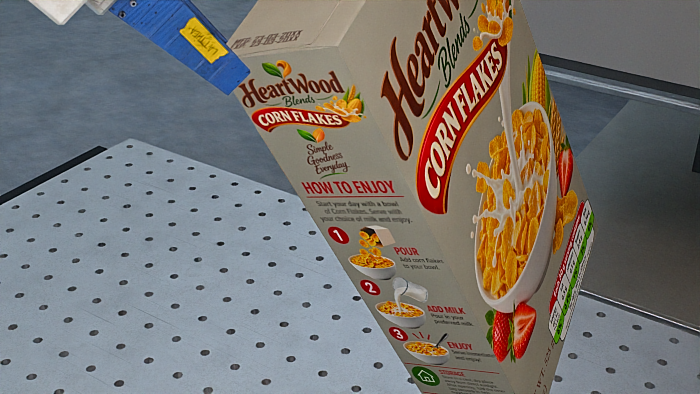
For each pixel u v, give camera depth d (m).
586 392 1.109
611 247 2.478
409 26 0.445
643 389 1.114
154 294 1.277
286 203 1.492
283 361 1.156
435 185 0.468
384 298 0.530
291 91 0.426
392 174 0.442
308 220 1.447
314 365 1.150
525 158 0.569
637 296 2.288
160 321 1.225
